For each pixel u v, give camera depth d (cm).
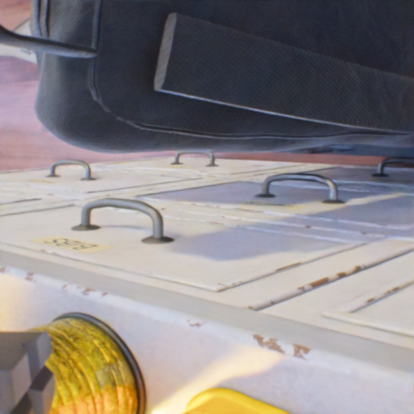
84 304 31.4
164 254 44.4
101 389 27.9
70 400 26.8
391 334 28.0
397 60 50.9
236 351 25.1
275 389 24.1
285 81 41.1
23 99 192.6
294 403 23.6
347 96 44.7
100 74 36.6
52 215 62.2
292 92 41.6
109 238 50.4
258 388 24.7
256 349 24.4
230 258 42.8
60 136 39.0
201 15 39.3
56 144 185.5
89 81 36.4
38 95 38.6
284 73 41.0
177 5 37.9
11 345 9.1
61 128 38.0
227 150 46.2
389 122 48.2
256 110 41.0
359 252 43.9
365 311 31.2
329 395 22.5
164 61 36.5
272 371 24.0
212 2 39.6
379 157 118.9
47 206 66.7
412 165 114.9
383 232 50.8
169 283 36.9
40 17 38.1
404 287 35.0
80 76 36.4
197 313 27.3
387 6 50.3
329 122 44.3
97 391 27.8
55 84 37.3
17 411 8.8
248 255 43.6
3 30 32.4
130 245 47.6
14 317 36.2
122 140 39.5
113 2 36.5
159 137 41.0
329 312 30.4
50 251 45.0
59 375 27.1
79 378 27.5
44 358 9.7
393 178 89.4
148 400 29.4
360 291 34.6
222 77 38.3
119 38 36.8
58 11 37.4
